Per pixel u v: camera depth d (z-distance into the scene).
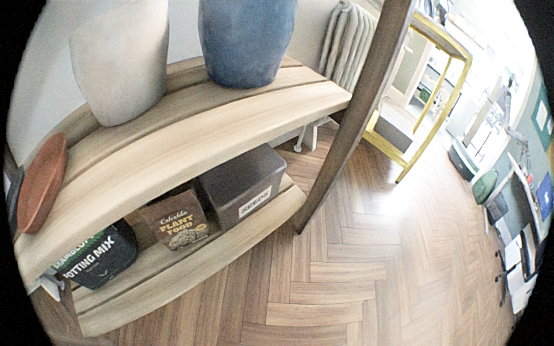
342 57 0.568
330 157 0.364
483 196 0.894
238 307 0.417
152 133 0.149
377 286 0.505
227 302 0.419
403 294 0.478
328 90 0.288
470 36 1.541
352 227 0.659
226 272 0.478
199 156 0.142
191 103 0.193
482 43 1.273
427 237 0.668
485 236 0.713
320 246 0.590
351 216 0.693
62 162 0.076
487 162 0.992
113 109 0.125
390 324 0.402
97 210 0.084
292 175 0.779
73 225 0.064
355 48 0.565
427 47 1.253
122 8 0.068
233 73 0.206
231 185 0.378
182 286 0.313
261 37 0.173
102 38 0.069
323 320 0.422
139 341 0.240
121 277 0.263
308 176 0.793
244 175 0.403
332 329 0.403
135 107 0.148
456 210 0.850
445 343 0.265
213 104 0.199
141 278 0.287
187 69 0.268
